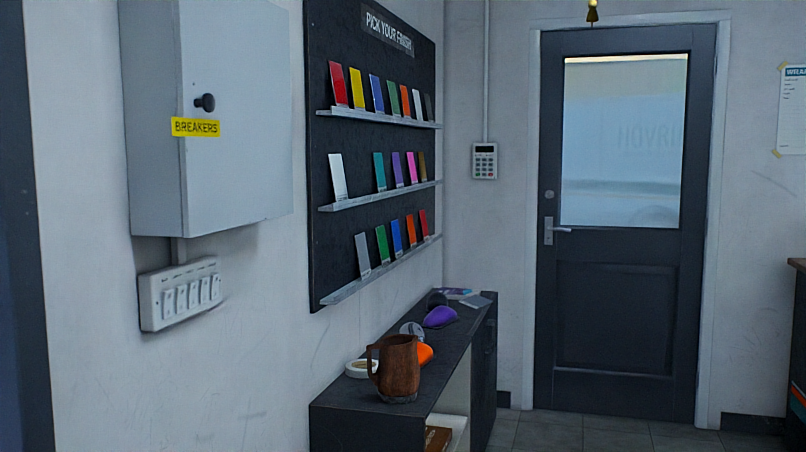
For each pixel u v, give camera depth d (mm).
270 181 1331
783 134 3079
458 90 3464
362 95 2121
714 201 3197
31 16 885
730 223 3190
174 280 1164
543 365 3539
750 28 3064
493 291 3282
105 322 1042
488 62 3404
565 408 3536
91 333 1013
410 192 2813
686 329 3320
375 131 2314
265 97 1299
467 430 2551
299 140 1734
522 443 3178
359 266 2134
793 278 3145
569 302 3465
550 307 3491
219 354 1378
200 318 1305
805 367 2928
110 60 1035
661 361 3376
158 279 1120
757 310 3206
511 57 3370
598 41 3264
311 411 1842
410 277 2922
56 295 943
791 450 3080
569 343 3491
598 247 3386
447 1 3422
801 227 3109
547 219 3433
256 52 1258
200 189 1087
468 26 3409
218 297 1308
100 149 1020
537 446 3145
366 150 2224
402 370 1821
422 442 1763
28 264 885
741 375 3262
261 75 1280
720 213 3196
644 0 3170
